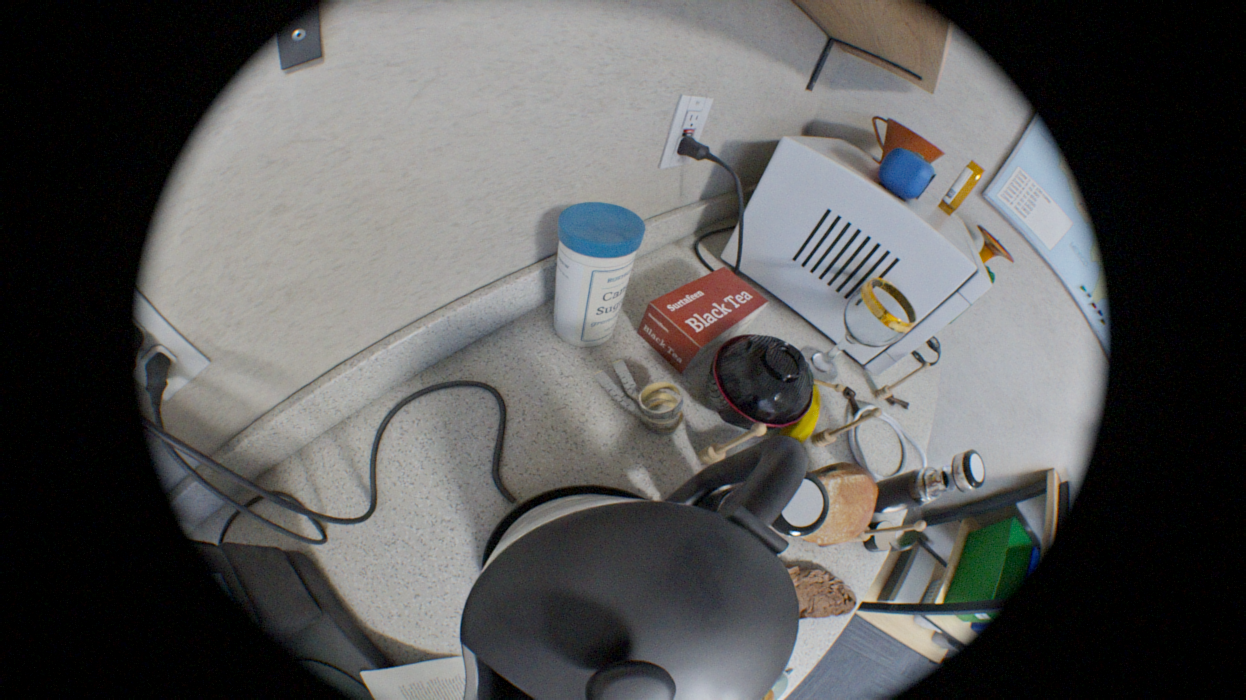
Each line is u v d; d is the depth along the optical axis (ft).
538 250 1.207
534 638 0.213
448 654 0.536
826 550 0.908
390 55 0.355
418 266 0.856
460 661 0.526
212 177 0.246
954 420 2.318
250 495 0.626
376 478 0.841
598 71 0.716
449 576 0.711
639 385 1.238
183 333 0.335
